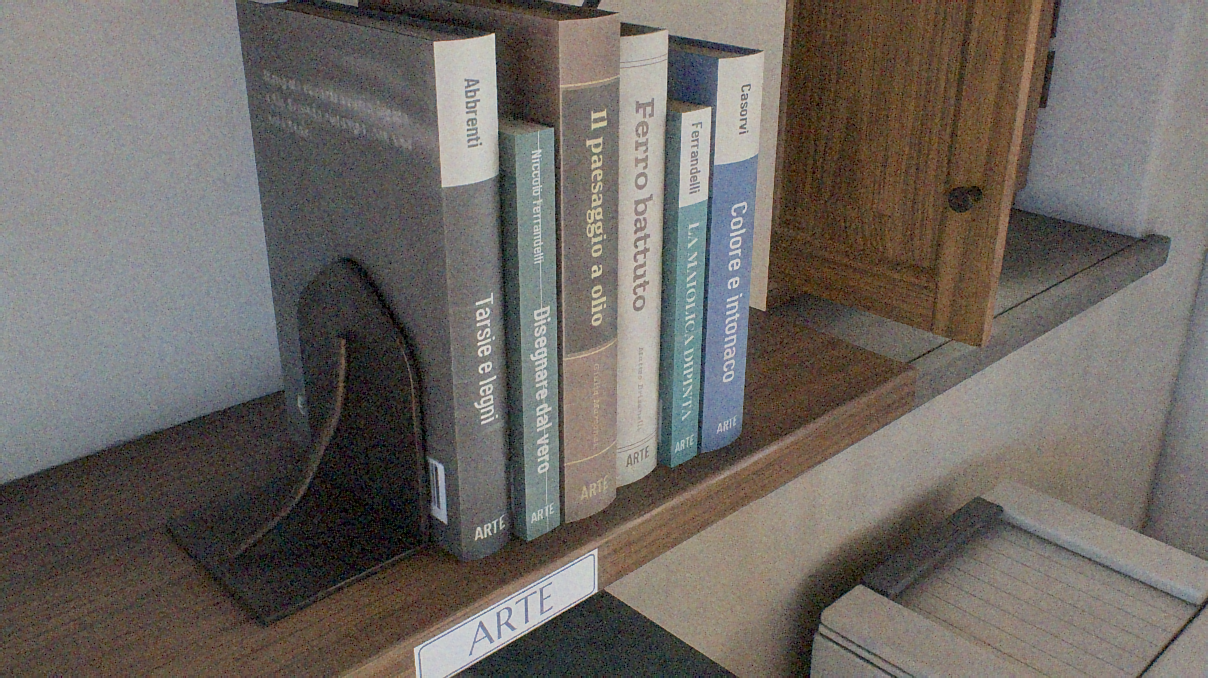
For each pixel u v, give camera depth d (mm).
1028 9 877
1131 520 1996
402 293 493
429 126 443
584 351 518
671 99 550
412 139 453
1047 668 1080
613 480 565
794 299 1396
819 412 657
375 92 464
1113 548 1232
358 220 503
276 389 681
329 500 561
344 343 519
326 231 528
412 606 491
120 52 560
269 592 493
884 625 1110
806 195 1081
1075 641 1117
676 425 590
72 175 561
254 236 641
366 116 474
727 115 540
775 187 1104
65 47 541
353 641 469
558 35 456
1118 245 1586
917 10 944
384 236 491
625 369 556
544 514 538
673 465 599
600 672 737
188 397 642
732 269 577
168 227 604
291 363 597
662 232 548
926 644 1084
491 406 498
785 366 713
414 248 475
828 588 1264
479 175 454
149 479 585
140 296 605
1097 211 1649
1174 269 1755
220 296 637
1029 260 1528
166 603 492
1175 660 1083
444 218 453
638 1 793
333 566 510
